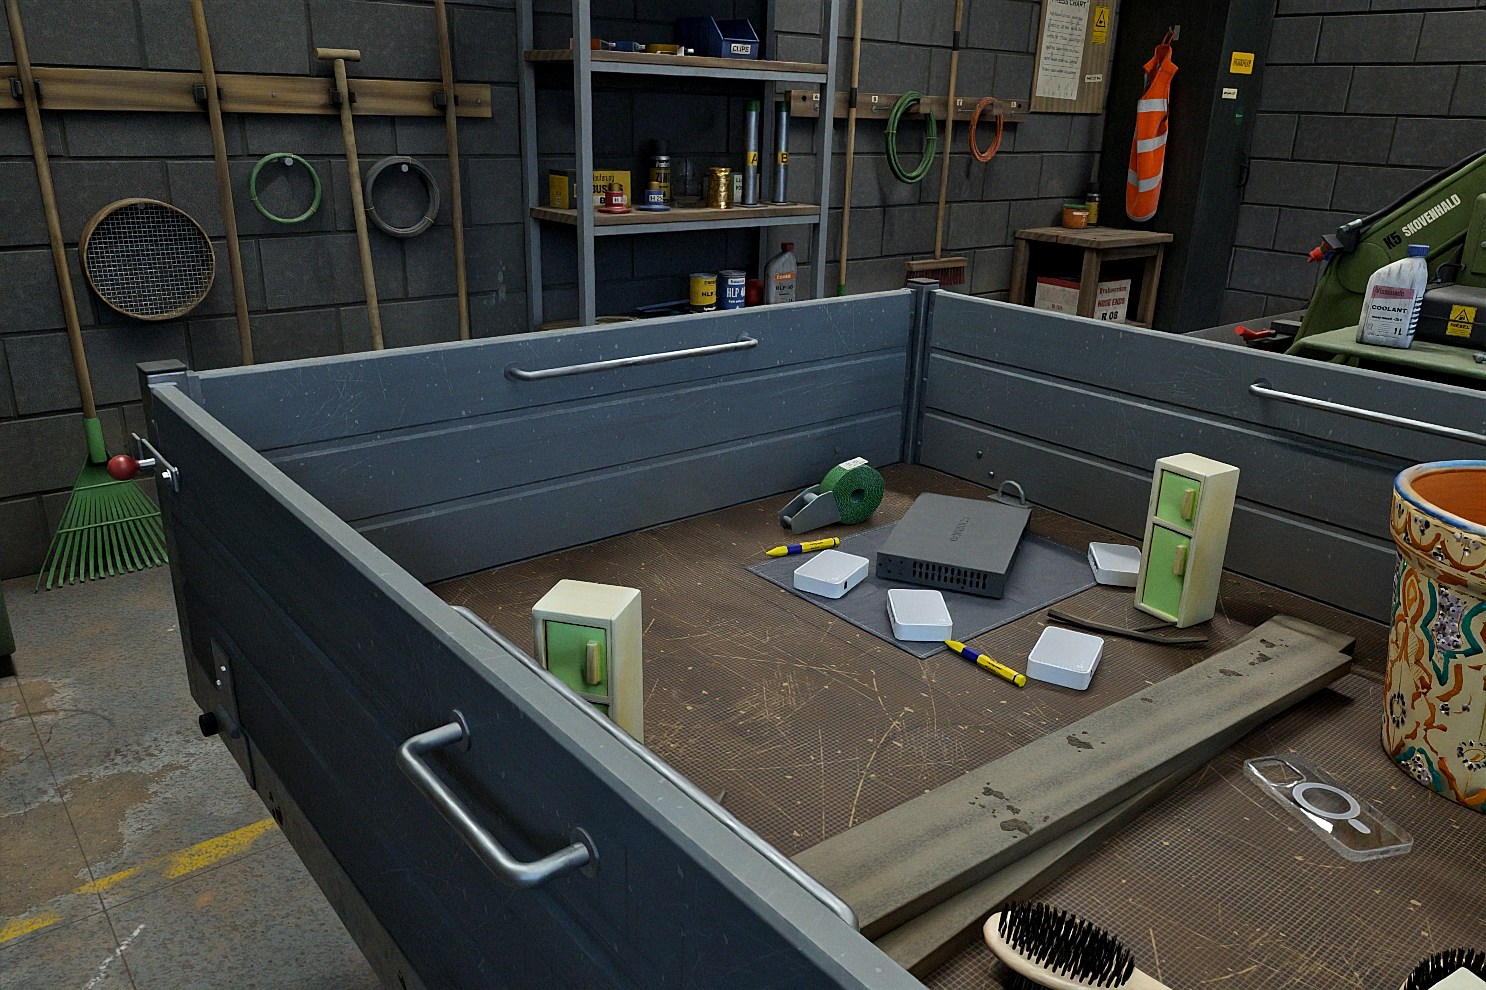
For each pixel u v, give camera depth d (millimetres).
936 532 1579
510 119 3212
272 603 939
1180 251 4907
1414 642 1060
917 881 862
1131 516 1693
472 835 546
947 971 831
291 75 2805
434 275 3198
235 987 1502
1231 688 1169
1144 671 1290
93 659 2349
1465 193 2737
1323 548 1473
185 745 2051
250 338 2852
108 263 2658
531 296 3382
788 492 1856
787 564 1557
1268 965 847
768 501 1807
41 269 2574
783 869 513
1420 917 903
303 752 949
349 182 2969
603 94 3383
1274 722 1189
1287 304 4998
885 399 1947
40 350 2619
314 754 922
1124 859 963
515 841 613
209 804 1884
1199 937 874
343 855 913
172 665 2334
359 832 861
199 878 1707
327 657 847
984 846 905
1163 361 1600
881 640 1346
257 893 1679
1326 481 1453
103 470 2702
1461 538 974
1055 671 1249
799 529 1668
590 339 1514
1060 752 1042
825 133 3546
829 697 1212
